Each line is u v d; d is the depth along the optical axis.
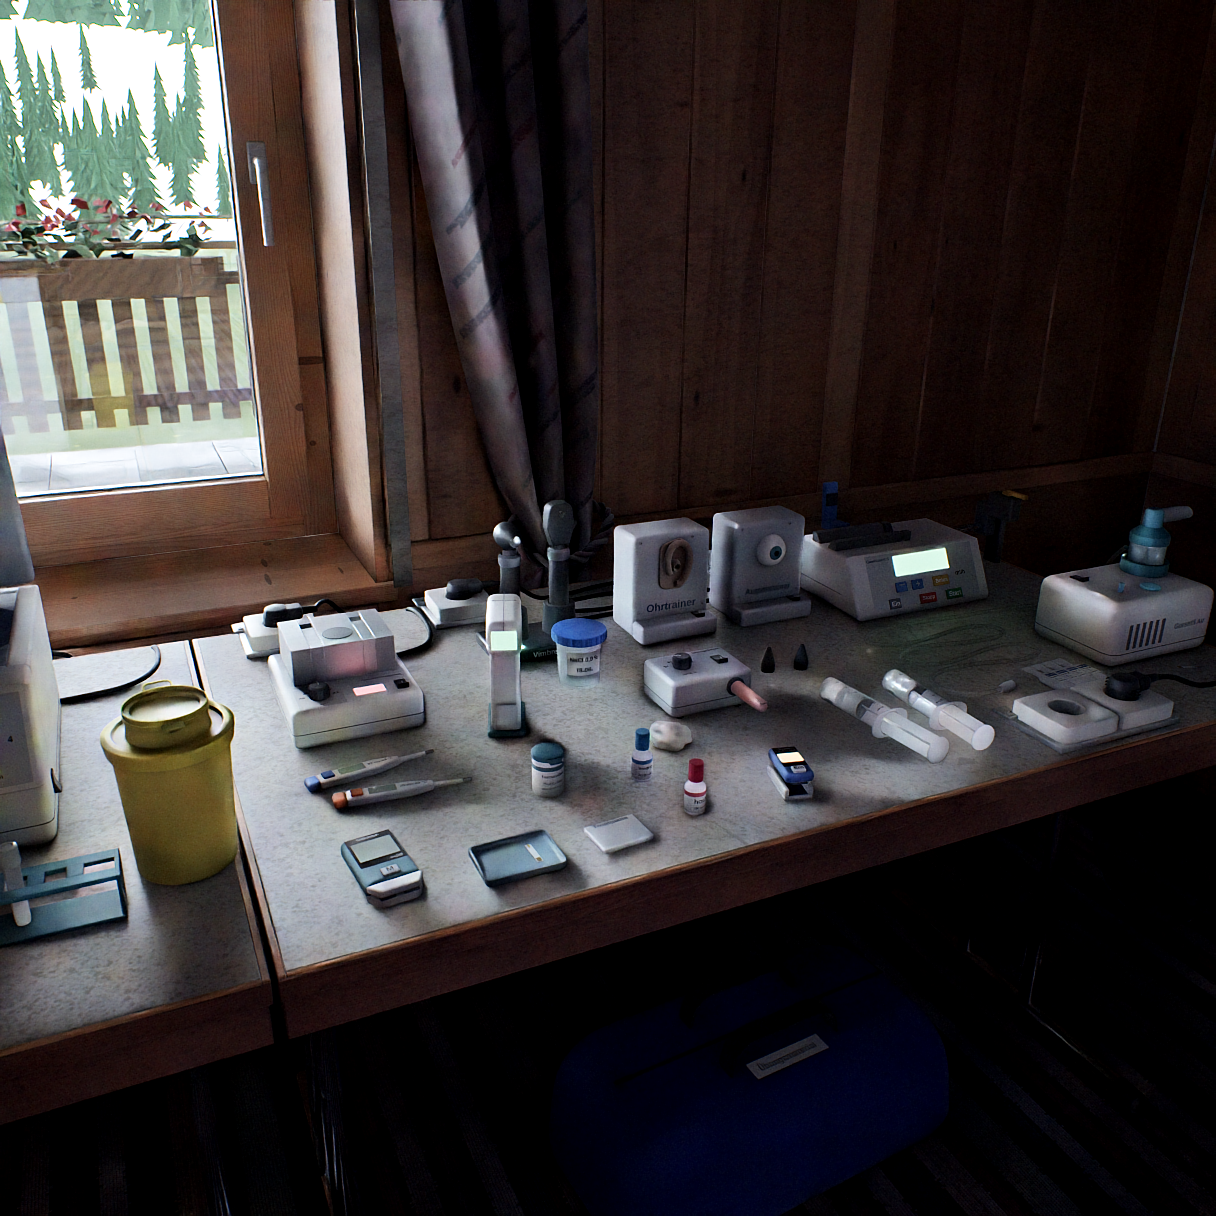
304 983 0.868
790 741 1.229
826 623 1.565
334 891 0.960
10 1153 1.573
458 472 1.763
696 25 1.682
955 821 1.149
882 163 1.904
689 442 1.929
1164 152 2.169
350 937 0.901
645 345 1.829
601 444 1.858
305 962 0.872
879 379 2.059
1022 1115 1.653
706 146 1.756
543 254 1.529
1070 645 1.460
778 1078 1.426
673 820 1.073
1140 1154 1.588
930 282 2.034
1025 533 2.365
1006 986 1.877
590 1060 1.465
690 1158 1.338
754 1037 1.424
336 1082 1.273
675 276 1.809
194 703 0.962
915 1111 1.515
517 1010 1.856
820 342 1.975
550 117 1.535
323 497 1.987
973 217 2.025
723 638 1.509
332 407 1.898
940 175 1.964
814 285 1.929
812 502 2.080
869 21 1.803
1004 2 1.900
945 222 2.003
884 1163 1.569
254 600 1.687
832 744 1.223
